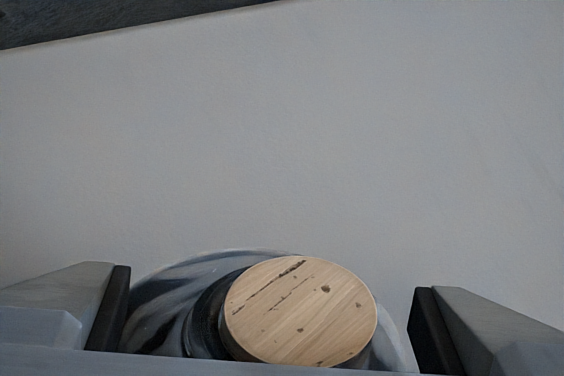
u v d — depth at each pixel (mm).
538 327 131
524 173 248
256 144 242
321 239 236
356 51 255
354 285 126
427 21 261
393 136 248
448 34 260
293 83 250
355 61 254
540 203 246
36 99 240
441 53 258
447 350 132
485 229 242
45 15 338
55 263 226
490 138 251
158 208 234
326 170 242
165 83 246
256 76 249
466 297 146
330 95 250
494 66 258
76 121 239
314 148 244
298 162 242
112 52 247
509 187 246
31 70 243
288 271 127
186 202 235
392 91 252
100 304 138
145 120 241
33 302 123
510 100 255
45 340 101
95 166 236
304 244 235
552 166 250
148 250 230
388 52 256
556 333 128
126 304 151
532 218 244
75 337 106
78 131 238
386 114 250
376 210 240
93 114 240
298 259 127
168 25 252
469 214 242
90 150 237
